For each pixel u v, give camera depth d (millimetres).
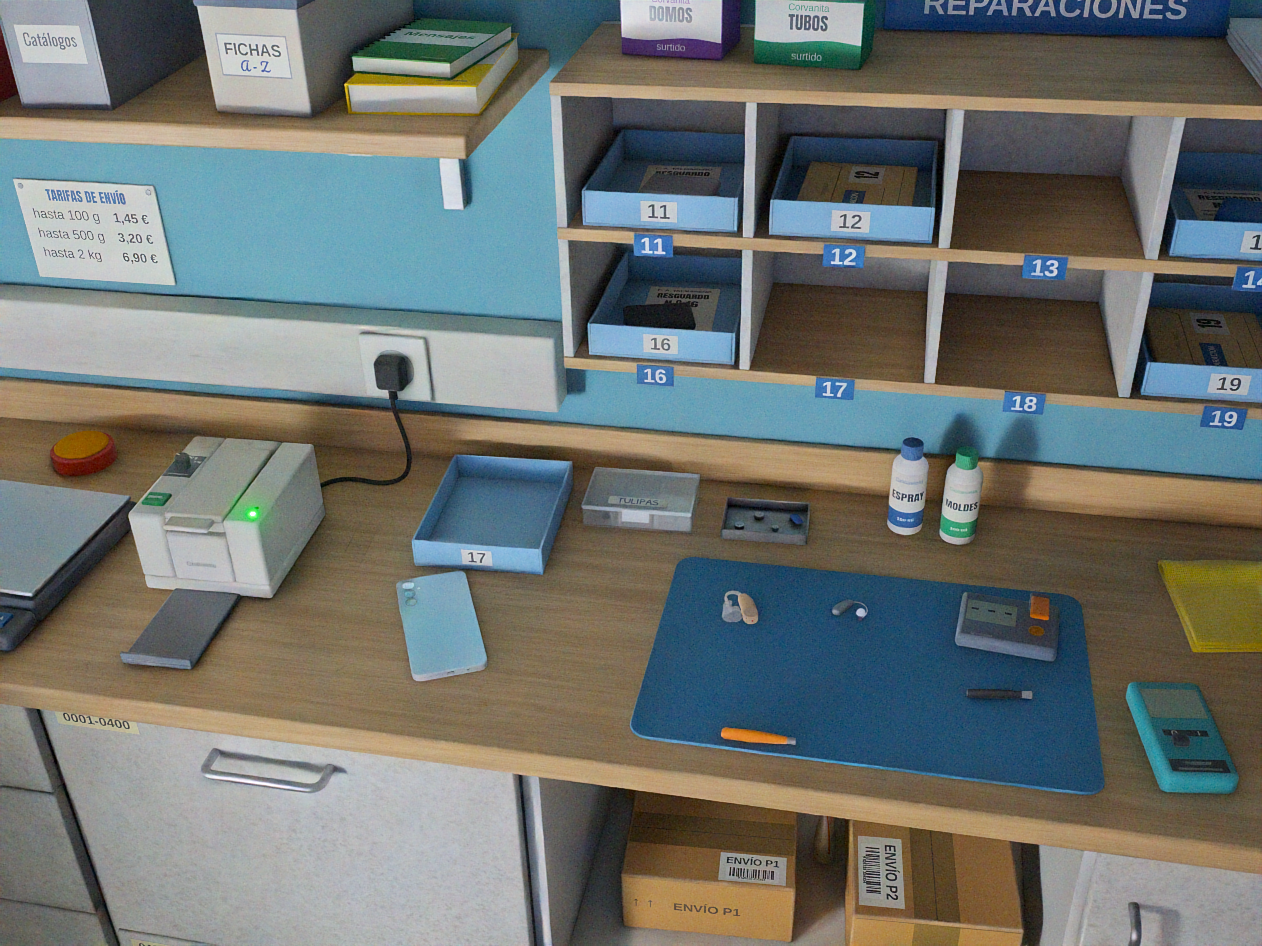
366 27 1321
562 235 1291
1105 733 1266
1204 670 1338
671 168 1411
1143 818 1175
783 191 1334
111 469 1725
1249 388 1238
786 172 1348
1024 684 1324
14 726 1436
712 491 1642
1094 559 1501
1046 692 1313
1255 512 1530
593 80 1214
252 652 1403
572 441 1674
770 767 1240
